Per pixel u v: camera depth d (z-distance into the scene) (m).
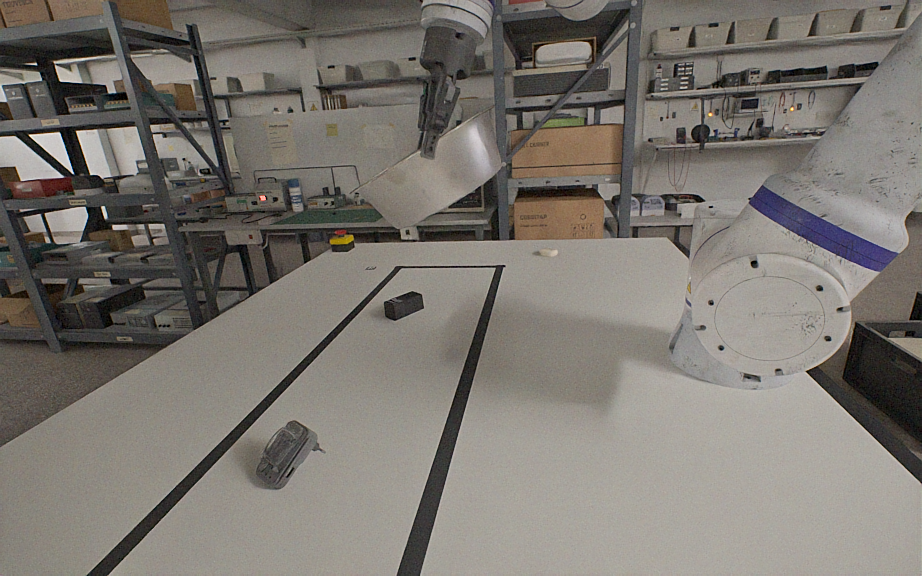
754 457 0.587
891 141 0.449
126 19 2.355
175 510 0.565
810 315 0.503
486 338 0.962
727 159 5.175
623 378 0.783
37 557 0.512
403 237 2.333
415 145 2.806
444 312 1.111
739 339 0.543
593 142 2.068
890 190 0.460
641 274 1.281
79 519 0.561
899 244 0.472
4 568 0.501
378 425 0.702
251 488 0.592
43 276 2.876
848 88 4.694
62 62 5.927
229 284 4.278
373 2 5.305
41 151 2.962
